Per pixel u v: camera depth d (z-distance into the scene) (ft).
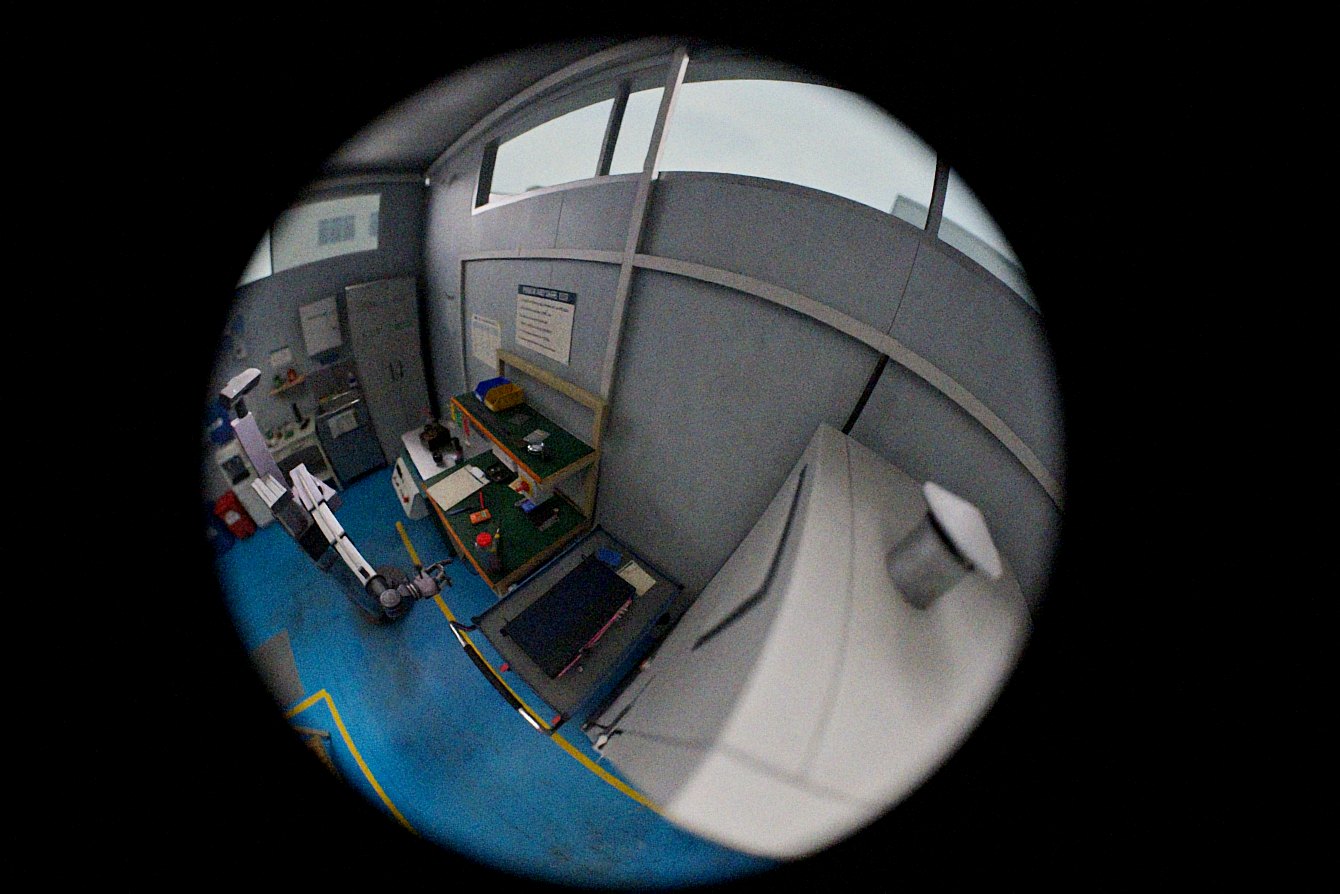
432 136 2.285
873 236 1.100
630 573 3.729
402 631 4.006
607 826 2.041
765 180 1.334
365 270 4.547
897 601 0.613
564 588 2.995
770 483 2.518
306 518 2.243
